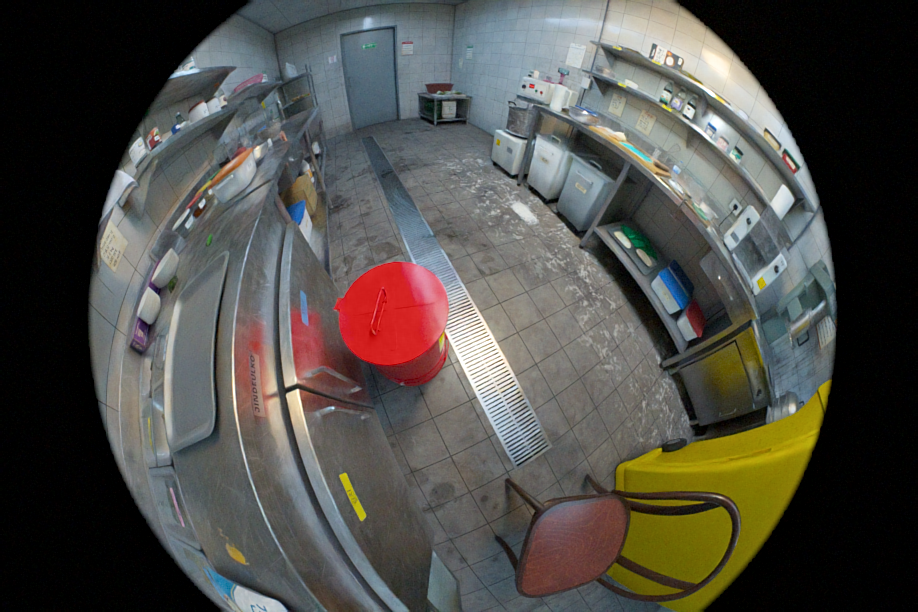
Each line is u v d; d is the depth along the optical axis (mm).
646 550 339
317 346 513
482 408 982
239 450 135
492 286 1299
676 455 623
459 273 1327
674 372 1044
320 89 1752
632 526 515
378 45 1504
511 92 1838
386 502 434
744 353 466
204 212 387
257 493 119
